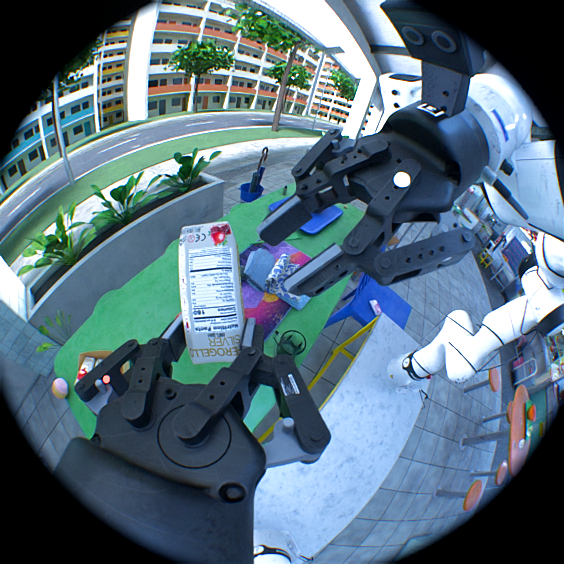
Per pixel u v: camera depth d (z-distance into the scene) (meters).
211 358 0.121
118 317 0.451
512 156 0.050
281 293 0.609
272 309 0.603
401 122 0.074
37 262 0.455
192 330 0.118
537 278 0.140
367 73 2.358
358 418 0.518
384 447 0.440
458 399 1.113
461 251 0.061
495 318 0.278
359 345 1.393
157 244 1.346
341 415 0.522
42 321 0.488
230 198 2.326
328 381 1.174
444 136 0.055
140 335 0.445
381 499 0.550
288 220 0.124
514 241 2.714
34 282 0.503
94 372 0.060
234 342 0.123
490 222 4.991
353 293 1.521
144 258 1.285
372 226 0.087
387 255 0.080
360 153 0.094
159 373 0.080
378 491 0.608
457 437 0.829
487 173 0.058
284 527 0.212
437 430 0.918
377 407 0.549
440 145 0.061
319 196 0.126
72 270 0.696
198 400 0.062
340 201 0.125
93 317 0.414
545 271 0.090
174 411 0.058
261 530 0.192
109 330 0.415
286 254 0.704
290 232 0.135
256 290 0.635
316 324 0.603
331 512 0.261
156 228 1.250
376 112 4.865
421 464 0.717
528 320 0.170
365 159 0.091
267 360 0.103
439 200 0.071
